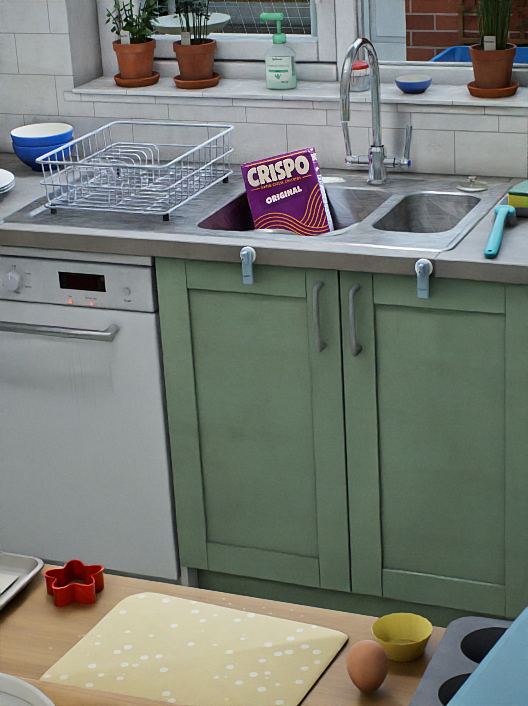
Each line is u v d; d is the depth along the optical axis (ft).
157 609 5.895
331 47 12.098
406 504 10.467
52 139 12.083
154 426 11.047
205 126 11.694
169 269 10.511
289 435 10.631
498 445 10.052
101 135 12.534
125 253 10.522
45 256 10.907
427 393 10.117
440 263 9.670
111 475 11.343
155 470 11.177
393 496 10.484
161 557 11.429
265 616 5.804
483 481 10.184
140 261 10.623
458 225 10.277
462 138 11.386
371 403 10.275
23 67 12.591
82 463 11.407
